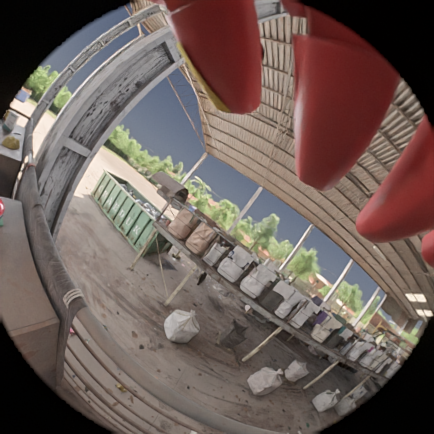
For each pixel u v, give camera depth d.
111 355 0.209
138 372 0.206
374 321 10.946
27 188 0.365
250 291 4.412
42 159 0.815
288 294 4.247
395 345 7.635
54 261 0.277
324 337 3.750
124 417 0.224
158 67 1.082
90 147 1.143
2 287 0.116
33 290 0.200
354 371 5.053
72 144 0.920
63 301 0.242
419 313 6.817
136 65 0.902
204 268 4.721
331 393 2.534
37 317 0.163
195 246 4.999
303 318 4.065
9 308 0.107
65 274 0.279
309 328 4.065
